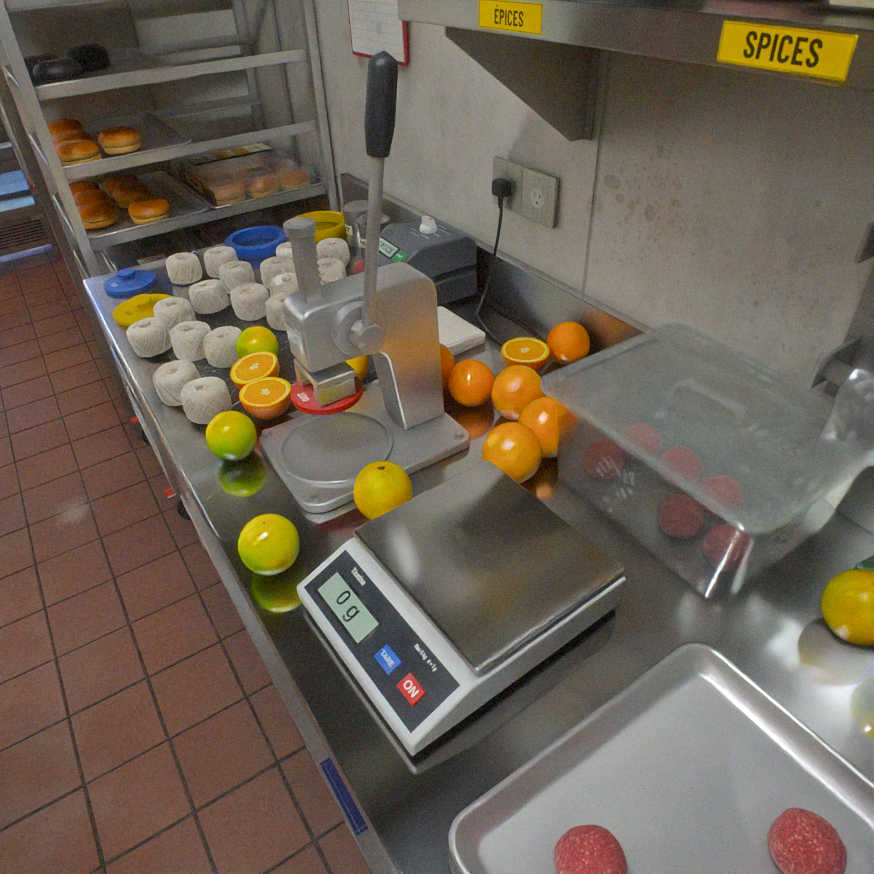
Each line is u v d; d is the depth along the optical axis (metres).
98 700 1.632
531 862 0.527
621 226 0.980
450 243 1.214
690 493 0.856
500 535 0.713
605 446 0.861
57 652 1.746
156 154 1.504
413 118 1.342
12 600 1.889
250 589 0.761
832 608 0.651
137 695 1.638
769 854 0.522
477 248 1.281
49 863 1.337
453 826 0.529
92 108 1.844
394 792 0.576
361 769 0.593
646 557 0.775
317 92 1.609
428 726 0.583
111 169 1.468
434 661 0.617
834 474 0.804
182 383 1.033
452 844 0.519
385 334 0.845
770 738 0.597
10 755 1.523
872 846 0.522
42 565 1.993
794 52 0.427
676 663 0.646
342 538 0.819
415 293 0.837
